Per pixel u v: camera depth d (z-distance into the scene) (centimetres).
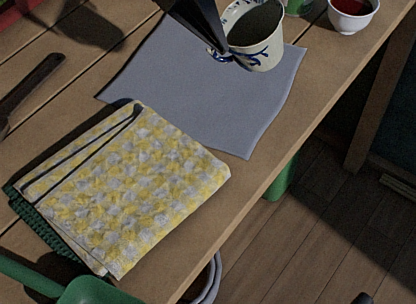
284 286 158.6
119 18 93.3
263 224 169.9
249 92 84.3
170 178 72.0
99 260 64.8
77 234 66.9
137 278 66.8
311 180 179.8
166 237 70.0
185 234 70.4
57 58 87.3
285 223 170.4
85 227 67.5
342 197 176.4
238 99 83.5
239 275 160.1
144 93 83.5
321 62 88.8
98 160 73.3
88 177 71.7
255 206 173.5
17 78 84.8
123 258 65.2
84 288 63.6
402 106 163.9
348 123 181.8
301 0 92.3
